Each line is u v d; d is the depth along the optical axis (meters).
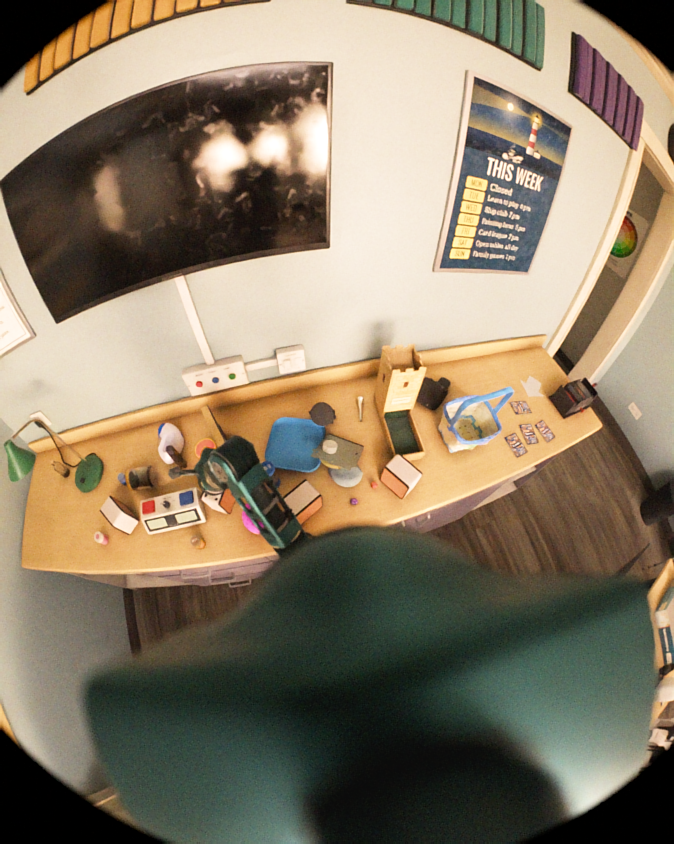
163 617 1.142
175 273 0.513
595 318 2.006
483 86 0.318
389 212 0.610
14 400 0.565
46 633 0.426
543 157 0.480
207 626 0.094
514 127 0.410
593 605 0.050
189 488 0.770
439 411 0.976
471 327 1.040
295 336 0.852
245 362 0.870
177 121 0.266
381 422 0.928
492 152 0.479
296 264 0.666
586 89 0.220
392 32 0.211
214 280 0.626
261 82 0.257
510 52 0.206
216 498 0.671
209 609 1.224
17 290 0.357
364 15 0.168
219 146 0.340
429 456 0.868
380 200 0.579
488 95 0.338
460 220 0.647
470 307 0.951
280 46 0.220
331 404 0.980
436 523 1.300
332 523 0.737
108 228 0.366
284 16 0.151
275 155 0.390
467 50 0.237
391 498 0.784
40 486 0.682
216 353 0.805
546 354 1.219
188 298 0.618
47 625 0.458
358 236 0.648
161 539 0.665
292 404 0.975
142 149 0.279
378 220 0.623
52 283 0.374
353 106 0.373
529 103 0.337
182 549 0.657
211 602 1.251
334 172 0.499
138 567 0.601
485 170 0.525
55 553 0.550
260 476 0.445
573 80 0.216
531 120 0.383
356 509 0.763
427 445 0.892
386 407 0.871
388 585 0.078
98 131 0.198
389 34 0.217
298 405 0.973
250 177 0.412
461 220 0.647
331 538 0.112
